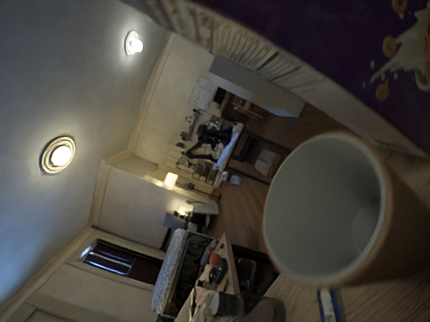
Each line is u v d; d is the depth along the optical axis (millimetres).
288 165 144
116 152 4240
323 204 152
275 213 143
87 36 1900
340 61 77
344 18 70
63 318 1039
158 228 4327
